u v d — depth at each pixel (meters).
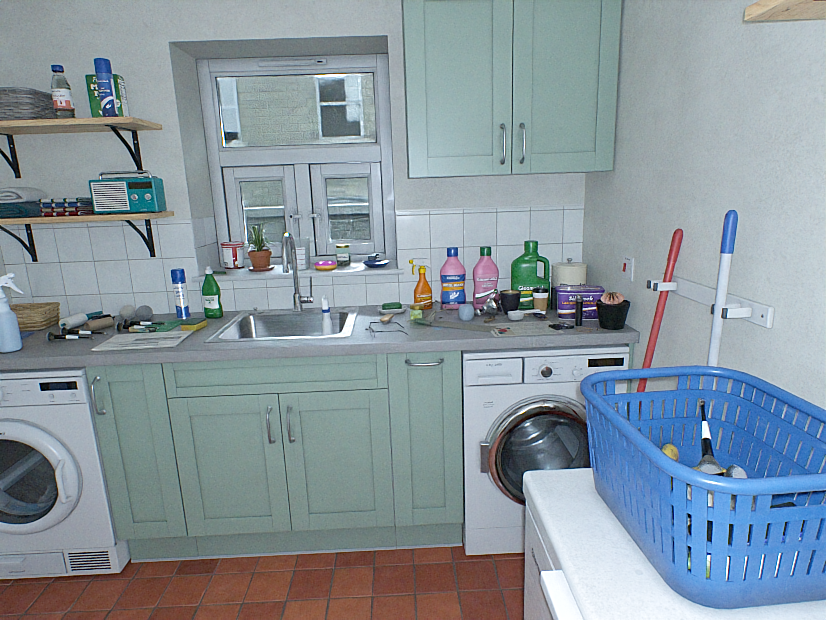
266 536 2.119
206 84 2.478
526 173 2.012
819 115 1.041
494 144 1.973
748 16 0.909
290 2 2.140
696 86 1.457
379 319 2.168
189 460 1.962
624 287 1.976
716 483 0.656
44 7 2.117
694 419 1.062
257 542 2.124
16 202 2.079
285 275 2.377
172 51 2.197
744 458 0.996
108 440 1.933
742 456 1.001
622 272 1.967
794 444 0.887
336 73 2.505
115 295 2.394
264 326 2.320
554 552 0.882
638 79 1.796
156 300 2.405
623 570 0.811
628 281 1.940
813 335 1.079
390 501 2.027
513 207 2.356
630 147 1.878
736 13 1.277
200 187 2.450
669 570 0.758
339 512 2.036
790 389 1.149
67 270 2.362
